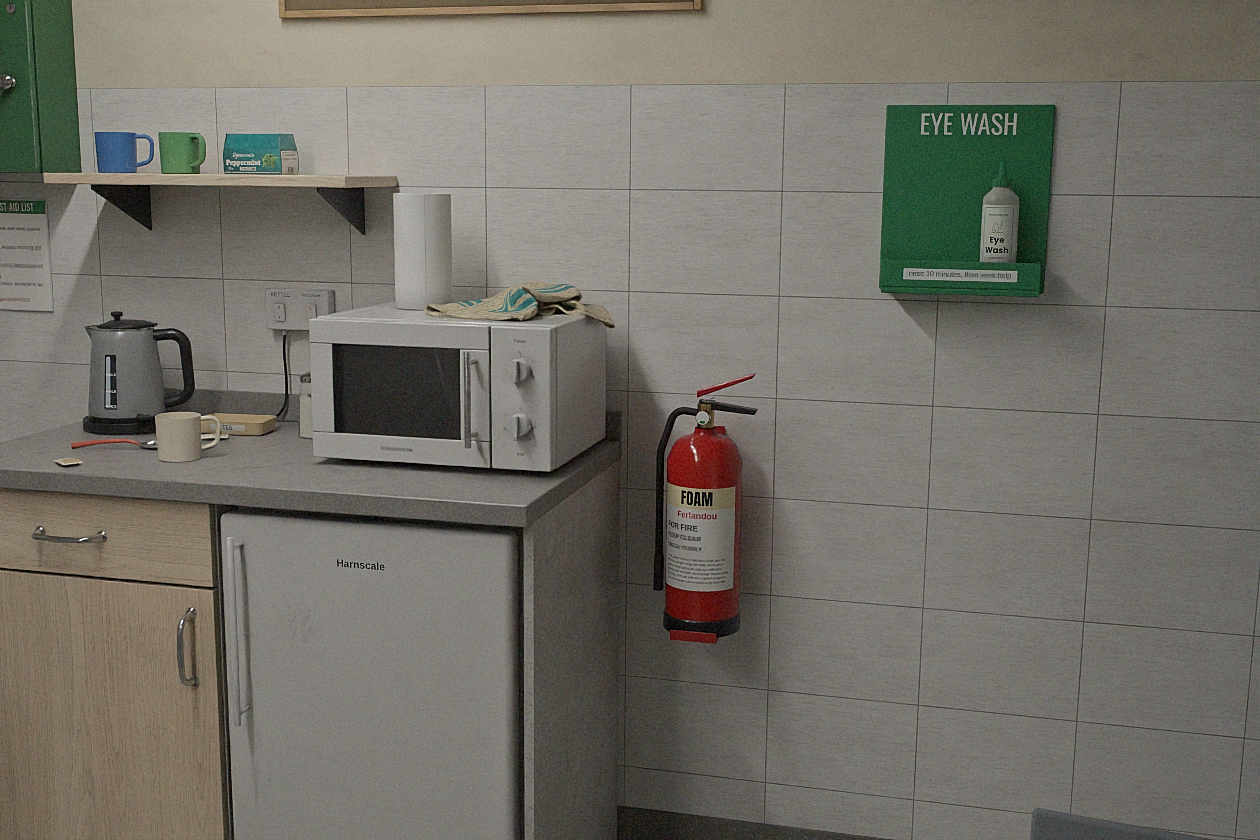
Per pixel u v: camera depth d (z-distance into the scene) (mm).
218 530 2523
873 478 2768
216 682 2550
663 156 2767
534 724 2426
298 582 2469
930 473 2738
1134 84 2527
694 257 2785
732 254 2765
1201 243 2544
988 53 2581
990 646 2766
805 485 2806
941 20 2592
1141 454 2632
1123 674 2709
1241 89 2485
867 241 2694
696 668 2931
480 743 2431
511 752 2425
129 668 2593
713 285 2785
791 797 2925
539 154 2830
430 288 2722
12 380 3239
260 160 2833
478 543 2368
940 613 2780
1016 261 2621
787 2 2657
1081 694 2736
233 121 2988
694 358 2820
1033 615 2734
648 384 2853
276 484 2452
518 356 2481
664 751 2981
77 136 3078
